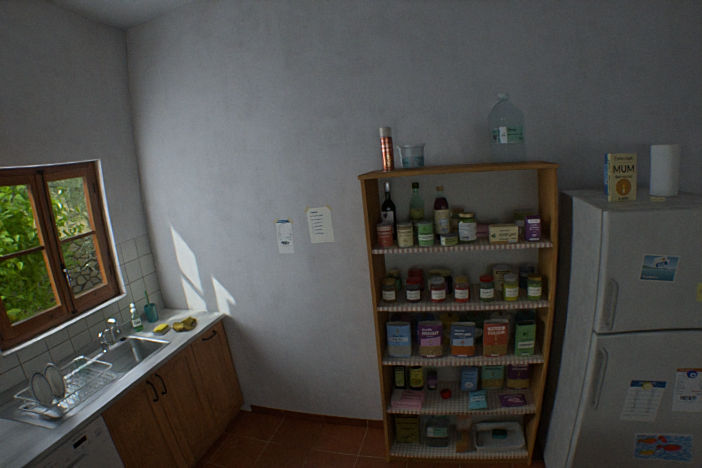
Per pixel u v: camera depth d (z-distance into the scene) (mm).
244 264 2389
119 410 1547
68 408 1390
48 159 1726
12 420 1337
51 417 1331
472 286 1974
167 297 2659
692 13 1418
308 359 2444
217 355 2437
